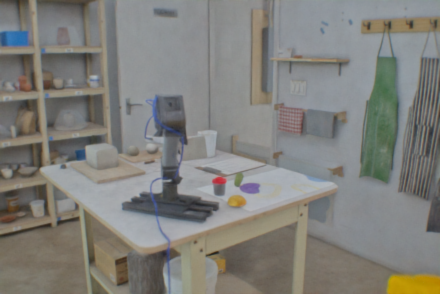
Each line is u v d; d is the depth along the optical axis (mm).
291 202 1712
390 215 2805
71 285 2669
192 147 1879
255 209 1633
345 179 3064
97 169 2126
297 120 3241
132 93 3724
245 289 2196
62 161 3648
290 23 3260
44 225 3617
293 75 3318
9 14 3443
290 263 2964
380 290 2594
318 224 3335
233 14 4922
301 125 3243
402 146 2666
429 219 2426
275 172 2136
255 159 4963
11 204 3619
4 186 3265
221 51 4912
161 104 1417
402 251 2767
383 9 2625
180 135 1444
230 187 1901
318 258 3031
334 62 2990
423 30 2424
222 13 4821
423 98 2468
